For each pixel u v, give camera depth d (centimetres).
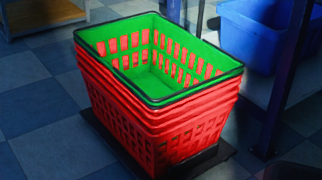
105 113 115.7
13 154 116.1
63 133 126.0
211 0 241.5
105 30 116.2
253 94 119.7
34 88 147.9
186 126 96.1
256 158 119.8
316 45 138.9
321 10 138.9
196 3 235.4
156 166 99.9
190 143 104.0
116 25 118.1
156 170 101.4
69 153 118.0
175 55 121.6
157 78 130.4
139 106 88.2
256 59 127.9
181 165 103.8
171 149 99.3
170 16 137.8
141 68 131.2
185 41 114.6
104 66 99.0
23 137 123.1
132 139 104.0
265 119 113.8
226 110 105.2
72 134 125.8
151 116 85.2
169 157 101.3
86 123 131.1
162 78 128.6
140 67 130.8
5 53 171.1
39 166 112.5
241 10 141.6
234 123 134.7
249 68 132.8
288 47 97.6
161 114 85.9
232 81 96.7
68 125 129.6
